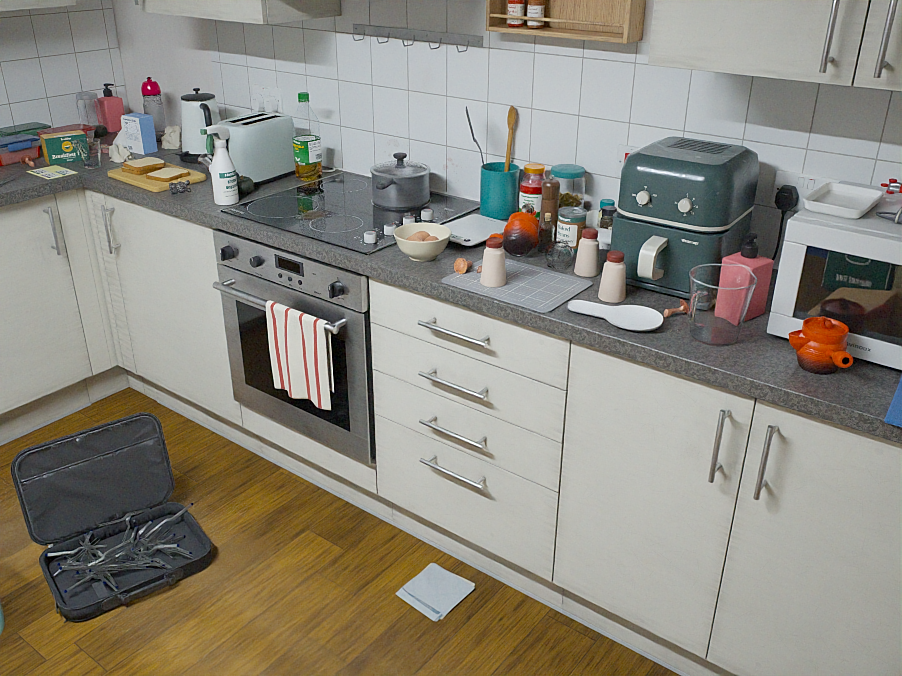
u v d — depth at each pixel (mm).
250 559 2463
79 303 3014
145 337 3010
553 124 2337
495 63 2382
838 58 1553
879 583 1607
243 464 2890
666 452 1802
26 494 2363
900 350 1581
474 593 2341
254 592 2343
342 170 2898
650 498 1873
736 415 1668
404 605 2299
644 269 1853
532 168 2319
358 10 2617
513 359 1976
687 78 2063
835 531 1625
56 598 2252
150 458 2558
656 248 1834
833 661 1731
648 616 2001
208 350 2782
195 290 2703
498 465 2132
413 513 2523
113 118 3394
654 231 1884
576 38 2120
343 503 2699
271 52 2917
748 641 1846
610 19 2133
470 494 2237
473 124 2502
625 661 2127
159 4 2691
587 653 2150
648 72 2118
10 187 2712
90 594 2313
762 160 2022
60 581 2358
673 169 1816
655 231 1883
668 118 2128
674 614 1949
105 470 2483
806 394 1541
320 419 2492
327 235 2289
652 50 1762
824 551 1655
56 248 2847
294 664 2118
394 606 2296
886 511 1548
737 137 2039
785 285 1676
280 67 2916
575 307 1869
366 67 2678
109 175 2817
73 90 3352
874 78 1529
